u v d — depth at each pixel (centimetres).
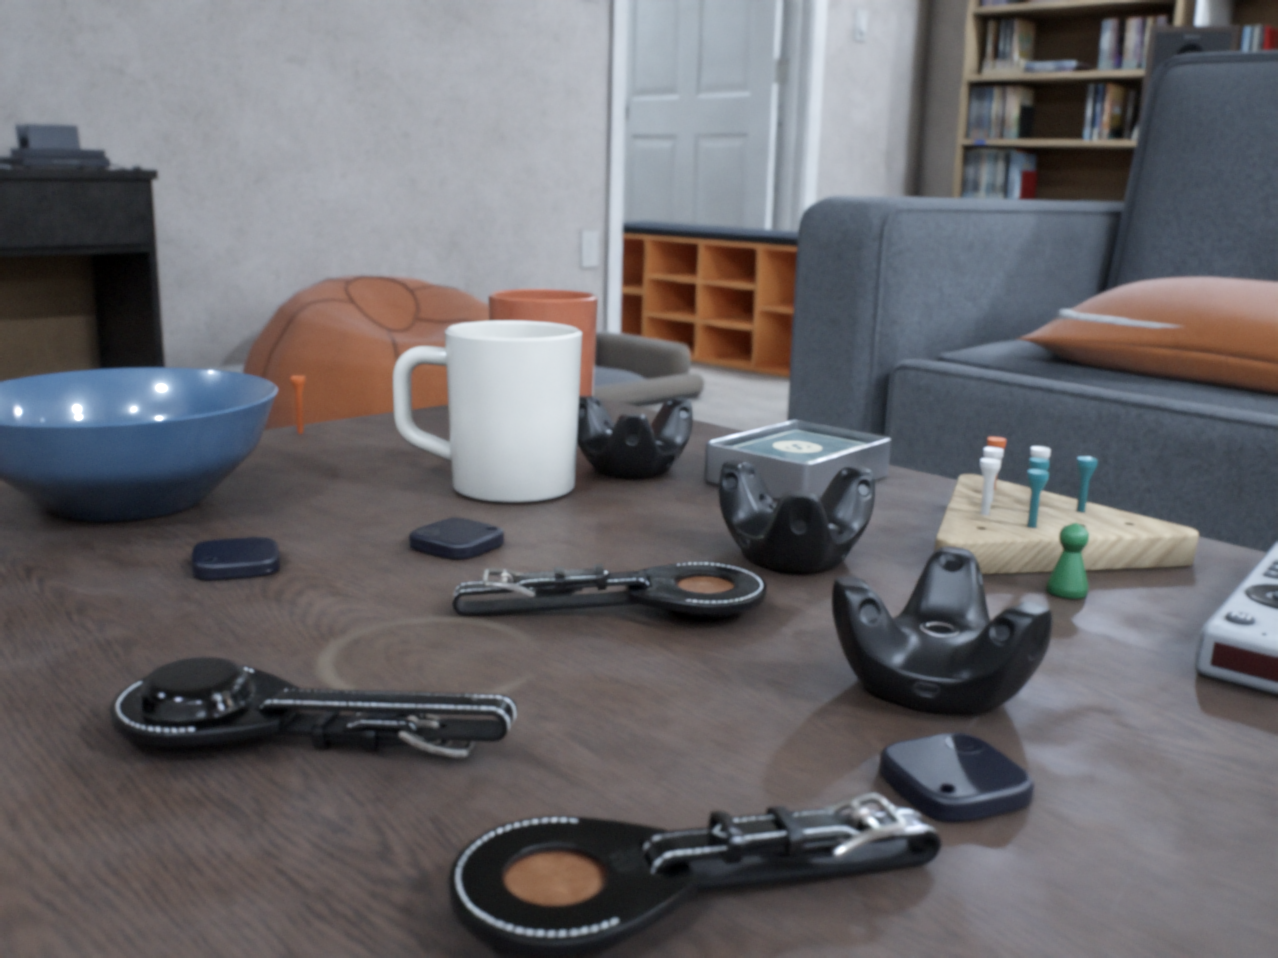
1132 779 36.7
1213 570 57.5
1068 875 31.4
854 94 437.3
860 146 446.4
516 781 35.7
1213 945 28.5
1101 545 56.6
